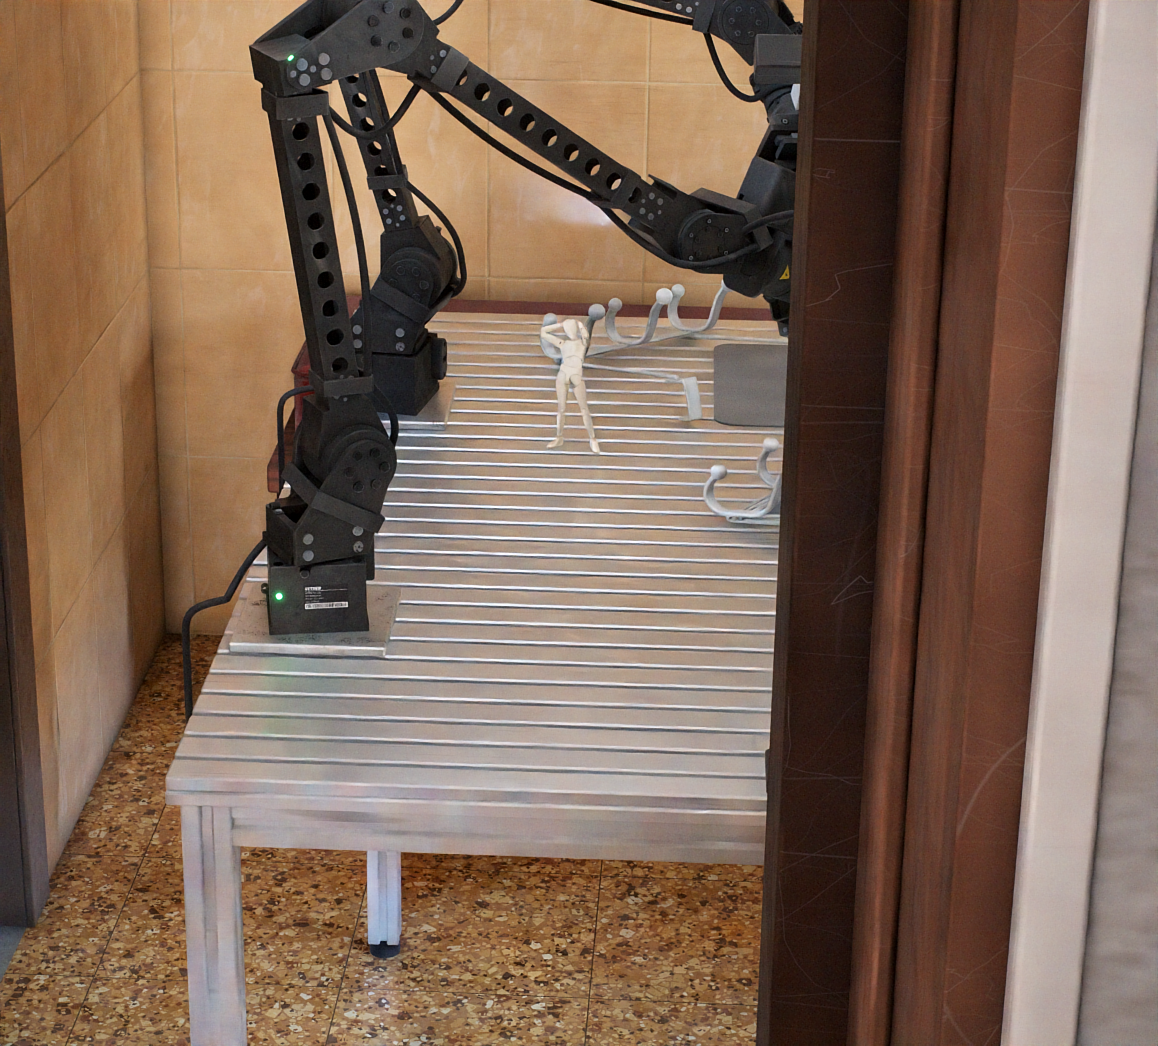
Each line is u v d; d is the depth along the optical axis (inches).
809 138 29.85
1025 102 18.50
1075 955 20.37
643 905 150.44
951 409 22.07
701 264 98.77
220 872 88.53
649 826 87.08
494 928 147.94
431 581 102.10
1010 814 20.51
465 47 167.46
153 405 176.70
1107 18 17.77
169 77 169.29
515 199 170.85
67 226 151.32
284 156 91.16
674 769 88.00
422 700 92.80
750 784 87.09
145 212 172.12
